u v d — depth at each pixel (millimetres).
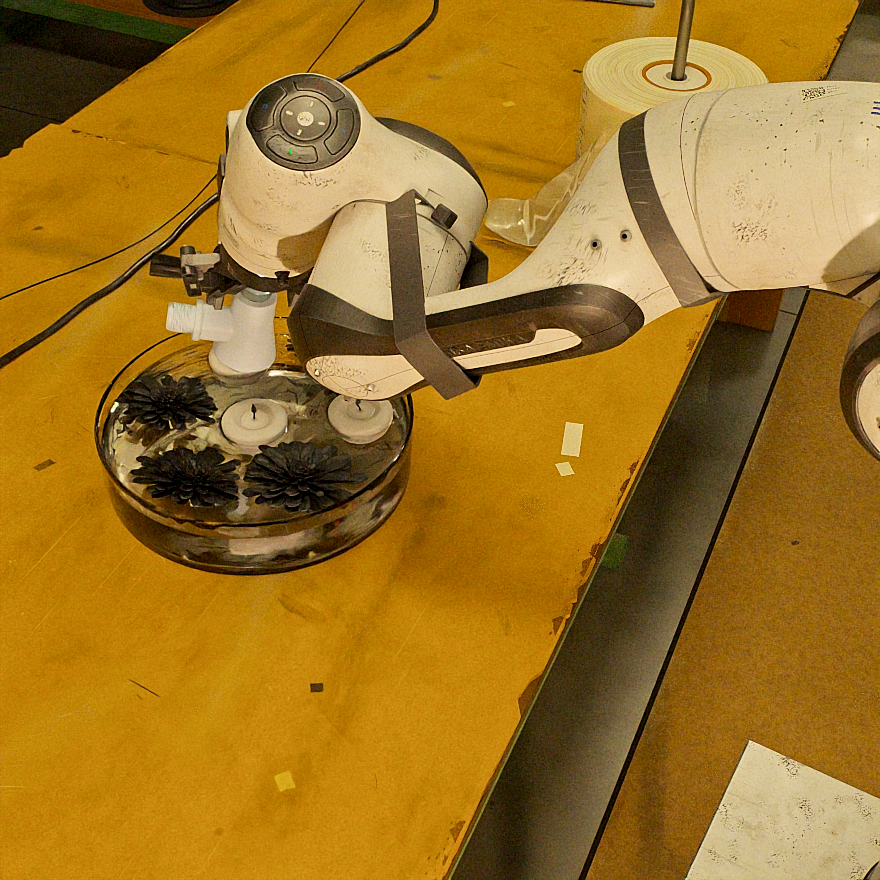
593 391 1306
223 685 1013
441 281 808
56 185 1585
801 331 2857
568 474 1210
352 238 798
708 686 2099
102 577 1095
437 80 1860
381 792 943
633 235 659
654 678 2115
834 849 1096
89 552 1117
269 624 1062
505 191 1625
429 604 1083
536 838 1884
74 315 1372
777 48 1983
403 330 751
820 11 2102
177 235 1494
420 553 1128
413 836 916
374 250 790
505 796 1937
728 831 1107
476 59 1917
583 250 675
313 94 766
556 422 1267
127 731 977
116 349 1337
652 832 1891
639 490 2457
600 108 1466
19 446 1218
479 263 849
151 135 1712
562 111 1797
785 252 619
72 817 919
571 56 1936
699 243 643
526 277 700
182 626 1057
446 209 789
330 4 2059
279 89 767
